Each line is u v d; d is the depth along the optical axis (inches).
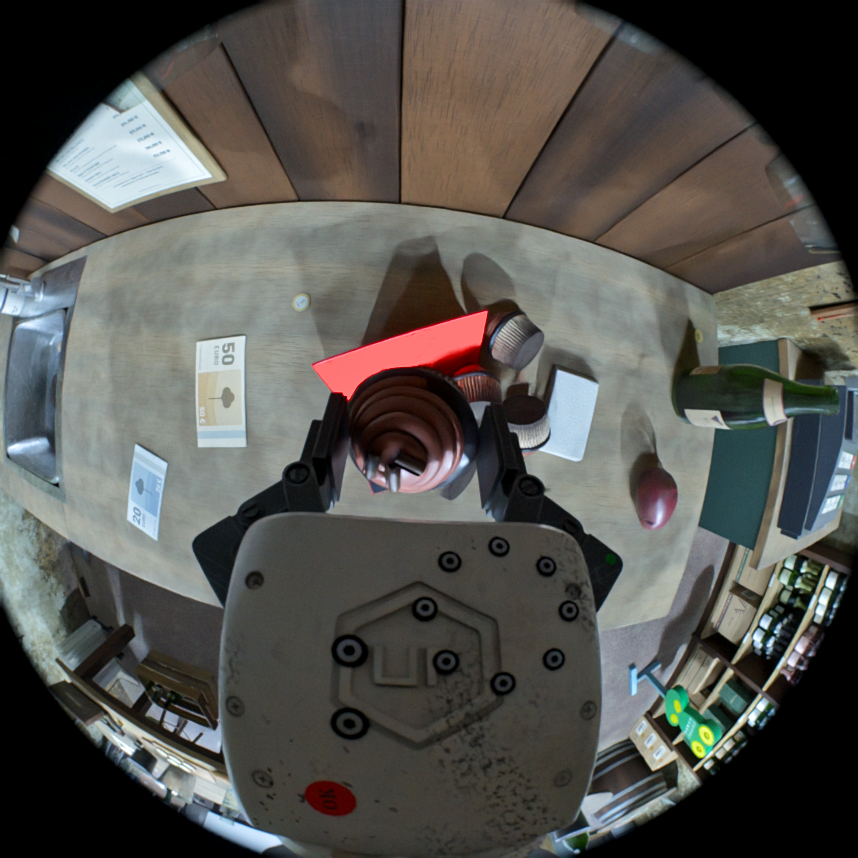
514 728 2.09
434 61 5.93
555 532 3.68
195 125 7.47
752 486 22.91
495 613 2.95
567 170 10.74
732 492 25.88
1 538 23.28
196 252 15.20
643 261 16.79
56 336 21.01
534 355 15.52
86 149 4.71
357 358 12.72
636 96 5.07
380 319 16.09
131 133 5.74
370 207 15.62
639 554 17.78
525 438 14.49
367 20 3.91
